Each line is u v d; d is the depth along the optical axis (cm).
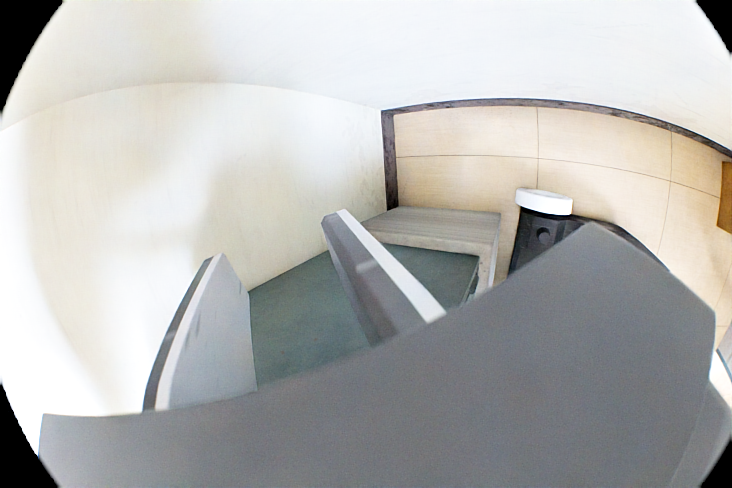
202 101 31.3
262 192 48.5
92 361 16.1
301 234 60.8
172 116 27.2
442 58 36.4
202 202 36.7
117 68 11.6
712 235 25.9
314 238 65.2
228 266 6.5
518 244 66.8
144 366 26.1
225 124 37.1
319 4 17.9
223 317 5.0
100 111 14.5
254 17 17.2
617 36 11.7
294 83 44.6
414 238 62.2
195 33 15.4
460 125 79.2
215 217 39.6
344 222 6.4
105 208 20.0
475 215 79.9
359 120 74.1
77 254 15.7
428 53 34.5
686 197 33.9
